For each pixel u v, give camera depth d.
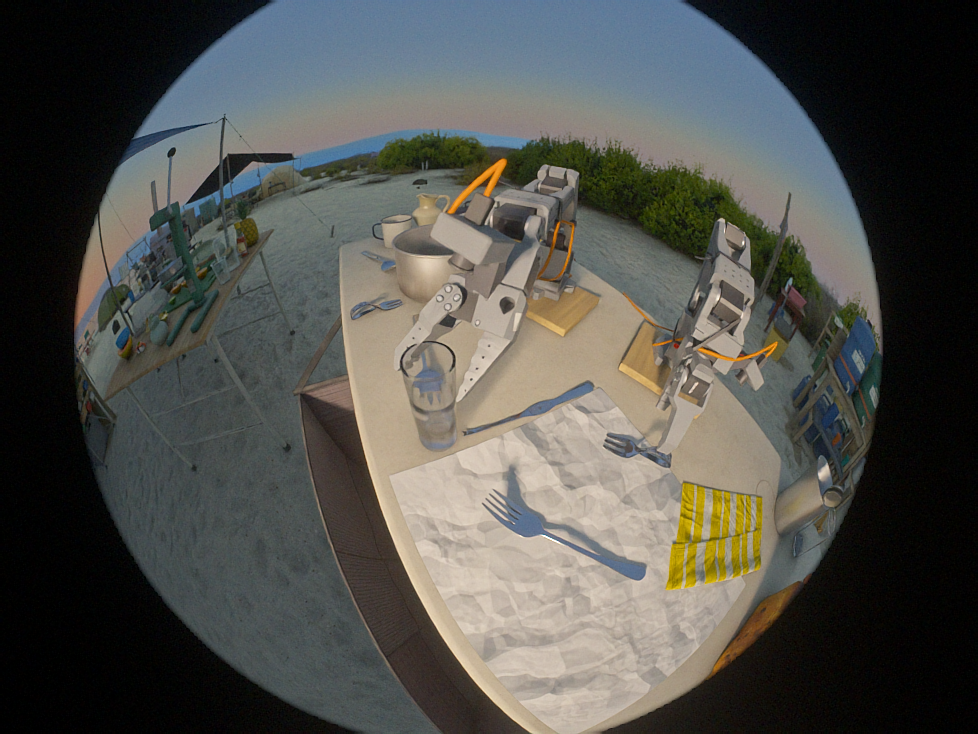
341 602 0.508
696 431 0.290
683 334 0.306
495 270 0.174
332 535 0.356
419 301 0.496
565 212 0.335
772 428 0.977
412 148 9.971
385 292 0.519
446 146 9.789
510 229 0.212
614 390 0.352
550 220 0.225
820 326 1.719
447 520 0.222
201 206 9.720
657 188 3.781
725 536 0.158
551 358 0.397
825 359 0.672
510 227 0.211
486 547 0.202
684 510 0.205
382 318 0.454
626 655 0.083
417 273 0.449
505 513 0.223
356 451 0.728
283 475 0.847
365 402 0.322
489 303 0.203
